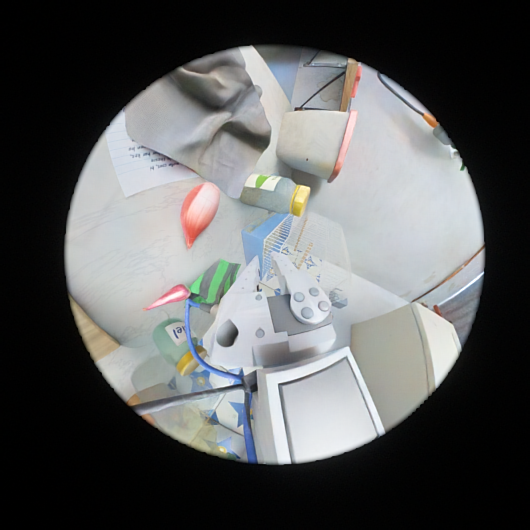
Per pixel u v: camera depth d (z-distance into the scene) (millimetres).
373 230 318
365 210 295
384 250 329
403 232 234
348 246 428
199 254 135
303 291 50
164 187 53
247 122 63
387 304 348
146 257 58
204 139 51
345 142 96
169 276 92
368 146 147
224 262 188
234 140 84
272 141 145
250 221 240
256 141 111
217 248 171
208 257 156
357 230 360
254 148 122
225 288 227
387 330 132
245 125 66
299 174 335
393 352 80
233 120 53
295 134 130
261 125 76
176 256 96
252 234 213
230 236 194
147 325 58
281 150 166
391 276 365
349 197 301
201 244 132
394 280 363
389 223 259
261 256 249
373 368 95
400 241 260
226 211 153
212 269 163
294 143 144
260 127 79
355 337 225
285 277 61
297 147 148
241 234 227
